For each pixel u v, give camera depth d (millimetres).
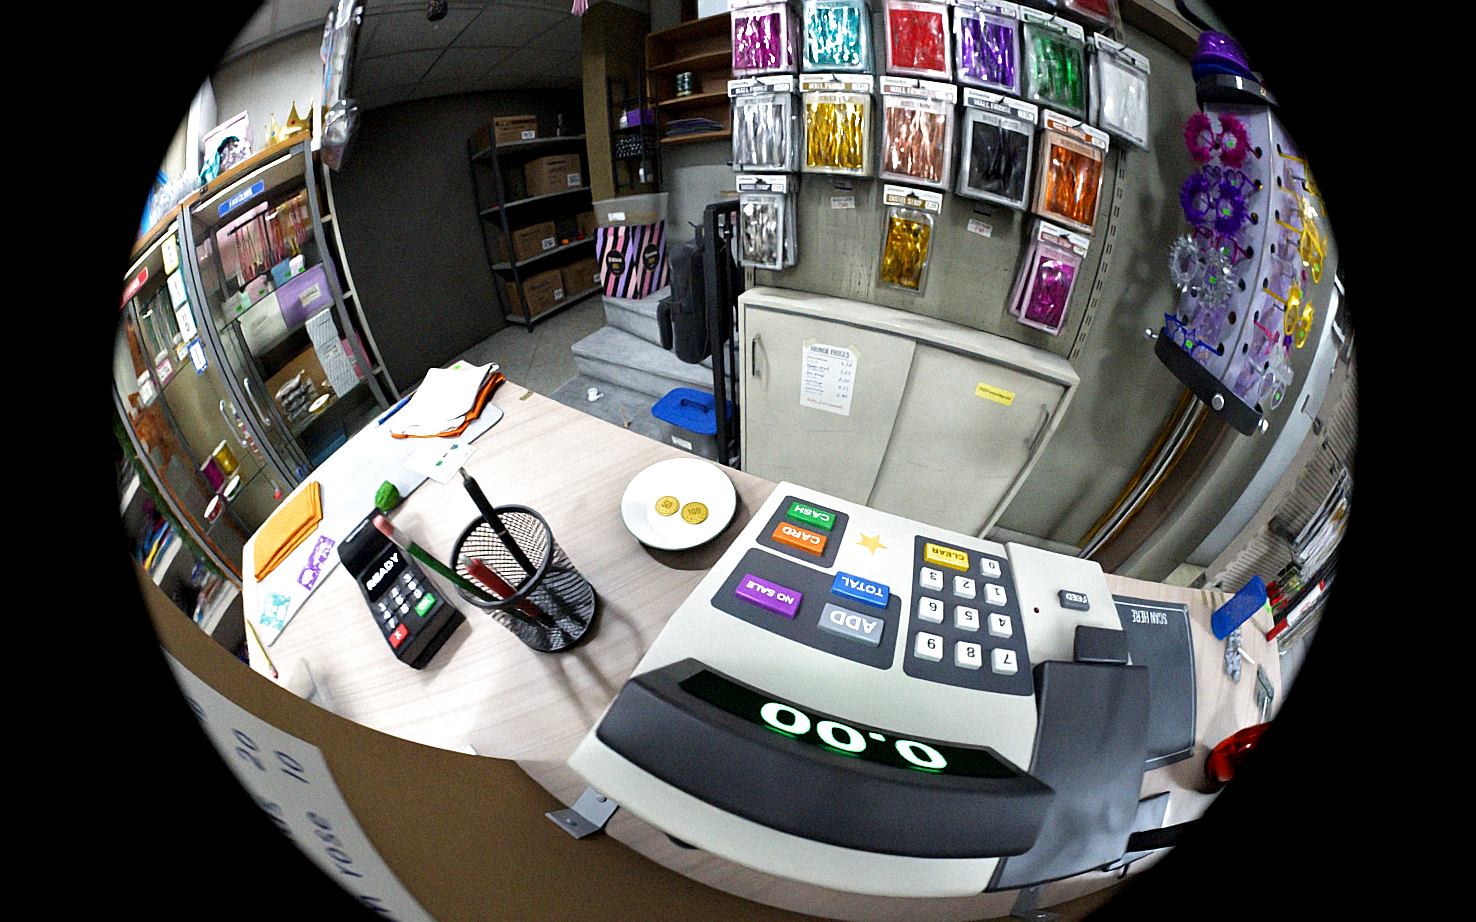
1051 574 191
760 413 1149
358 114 285
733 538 311
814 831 50
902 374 850
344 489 316
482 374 500
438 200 2036
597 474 376
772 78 565
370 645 167
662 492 346
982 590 188
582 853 68
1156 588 170
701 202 2073
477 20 778
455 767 78
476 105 1877
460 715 151
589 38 1208
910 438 956
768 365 1031
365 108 972
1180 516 503
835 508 279
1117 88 200
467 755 98
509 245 2488
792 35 496
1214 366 227
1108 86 214
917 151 537
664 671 111
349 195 1268
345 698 109
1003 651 133
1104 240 479
